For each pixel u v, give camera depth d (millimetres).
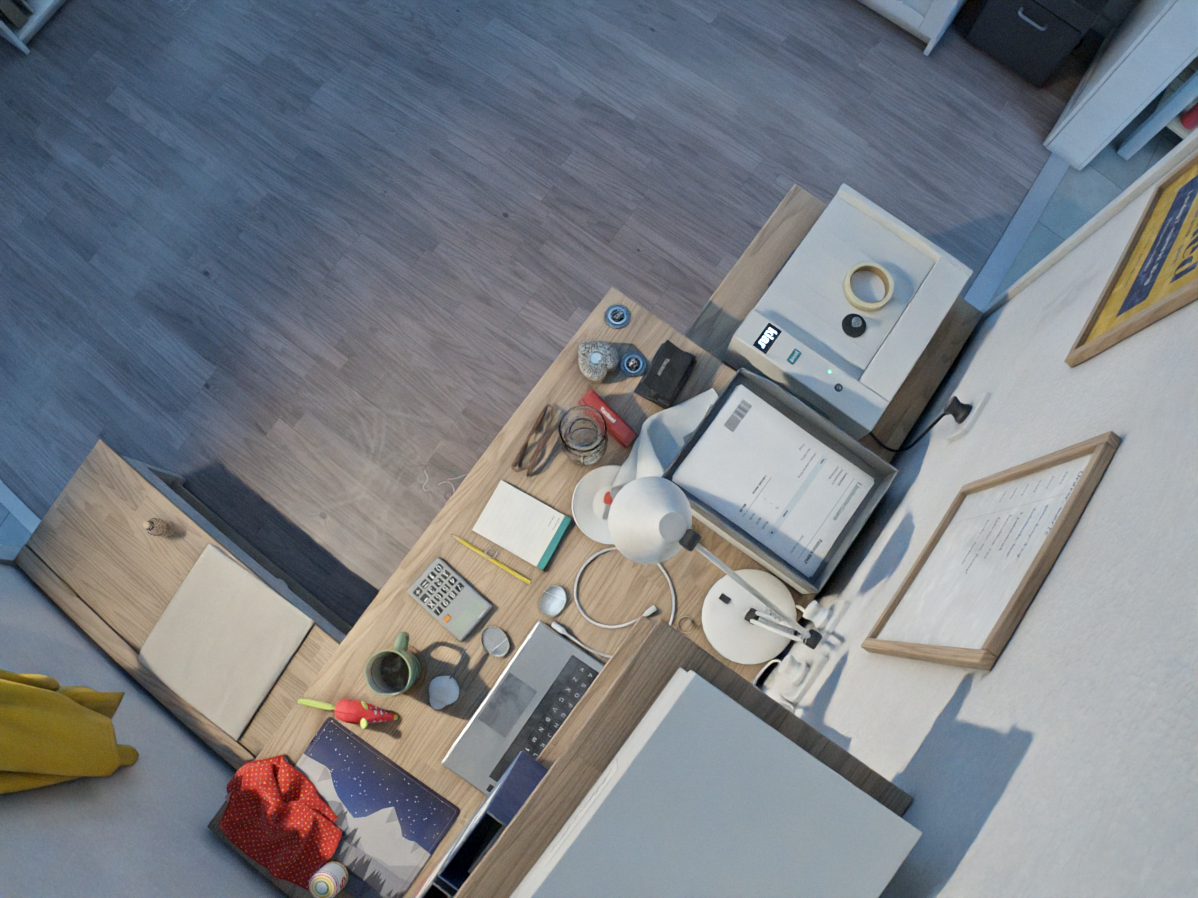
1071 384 976
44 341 2386
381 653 1417
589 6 2576
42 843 1069
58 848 1087
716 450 1486
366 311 2389
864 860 546
